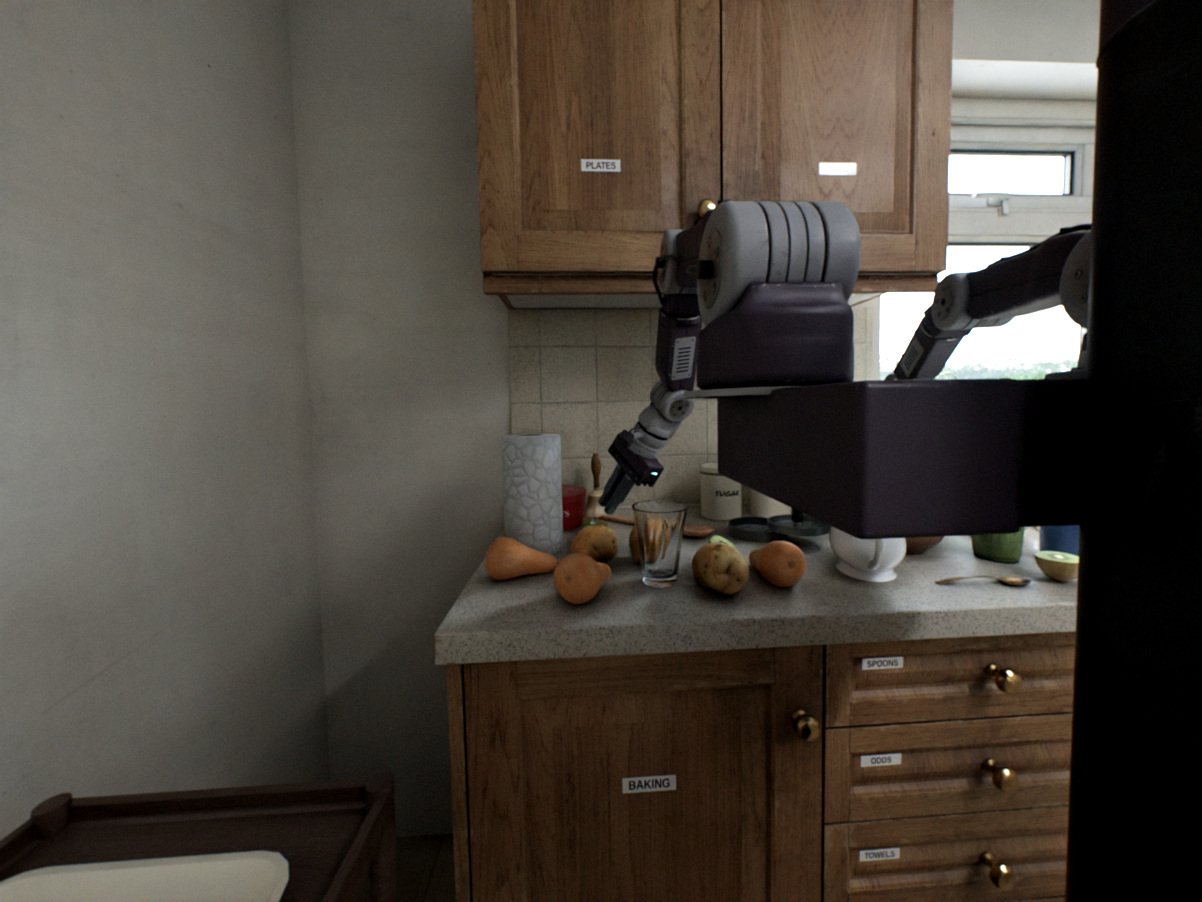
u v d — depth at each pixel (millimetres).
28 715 543
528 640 536
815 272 322
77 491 601
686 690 601
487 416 1149
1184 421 170
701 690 603
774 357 312
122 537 659
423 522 1153
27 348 550
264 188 975
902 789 623
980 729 623
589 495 1099
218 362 841
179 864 426
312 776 1099
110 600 640
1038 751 635
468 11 1094
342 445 1130
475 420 1148
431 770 1190
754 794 613
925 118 855
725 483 1018
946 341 742
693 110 827
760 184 849
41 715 556
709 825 607
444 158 1109
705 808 605
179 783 742
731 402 383
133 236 685
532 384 1144
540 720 588
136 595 677
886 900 628
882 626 563
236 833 487
